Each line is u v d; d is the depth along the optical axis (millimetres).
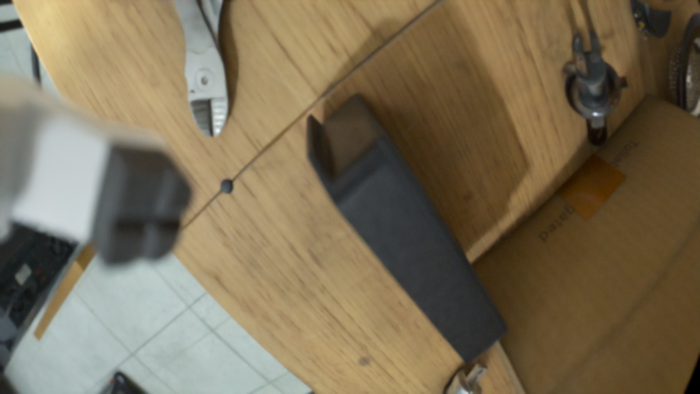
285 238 212
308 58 178
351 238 216
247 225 207
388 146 115
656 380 86
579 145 211
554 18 179
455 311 141
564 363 136
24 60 848
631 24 182
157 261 61
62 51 156
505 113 198
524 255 204
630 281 134
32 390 1473
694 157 133
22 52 835
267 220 207
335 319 237
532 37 183
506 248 220
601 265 155
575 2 176
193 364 1373
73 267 968
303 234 212
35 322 1252
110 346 1318
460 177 209
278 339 240
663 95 205
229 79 177
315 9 170
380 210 120
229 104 182
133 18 158
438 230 126
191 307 1263
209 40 158
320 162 128
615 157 194
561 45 185
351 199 118
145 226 55
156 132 182
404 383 271
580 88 169
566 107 200
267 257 215
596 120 163
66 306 1225
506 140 204
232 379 1418
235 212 203
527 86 193
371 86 186
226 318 1291
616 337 121
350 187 118
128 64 166
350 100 175
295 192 202
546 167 214
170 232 61
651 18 162
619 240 155
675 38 187
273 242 212
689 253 108
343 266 222
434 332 253
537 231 210
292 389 1466
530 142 206
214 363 1376
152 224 57
